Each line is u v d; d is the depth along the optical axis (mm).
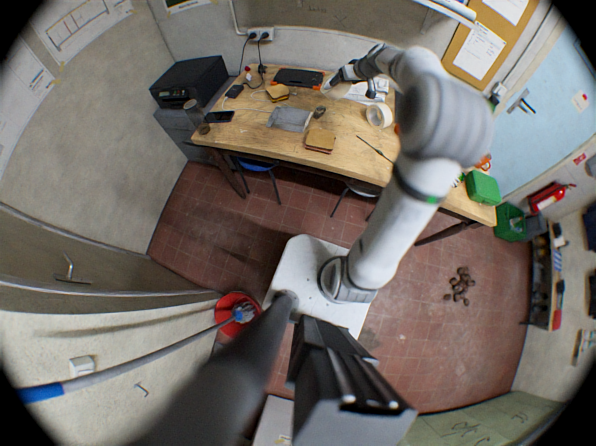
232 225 1421
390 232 245
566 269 605
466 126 117
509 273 1168
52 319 141
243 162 1076
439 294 1191
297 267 625
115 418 214
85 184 687
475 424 426
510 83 440
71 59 292
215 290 1260
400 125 181
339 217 1424
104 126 705
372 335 1127
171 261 1330
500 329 988
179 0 523
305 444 112
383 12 504
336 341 370
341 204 1459
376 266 296
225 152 888
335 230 1392
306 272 619
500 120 679
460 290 1182
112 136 791
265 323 207
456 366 950
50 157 408
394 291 1227
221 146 773
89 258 554
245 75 929
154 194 1337
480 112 109
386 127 764
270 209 1457
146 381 434
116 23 403
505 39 272
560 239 707
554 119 356
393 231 240
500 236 1271
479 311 1094
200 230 1412
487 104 109
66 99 386
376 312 1185
